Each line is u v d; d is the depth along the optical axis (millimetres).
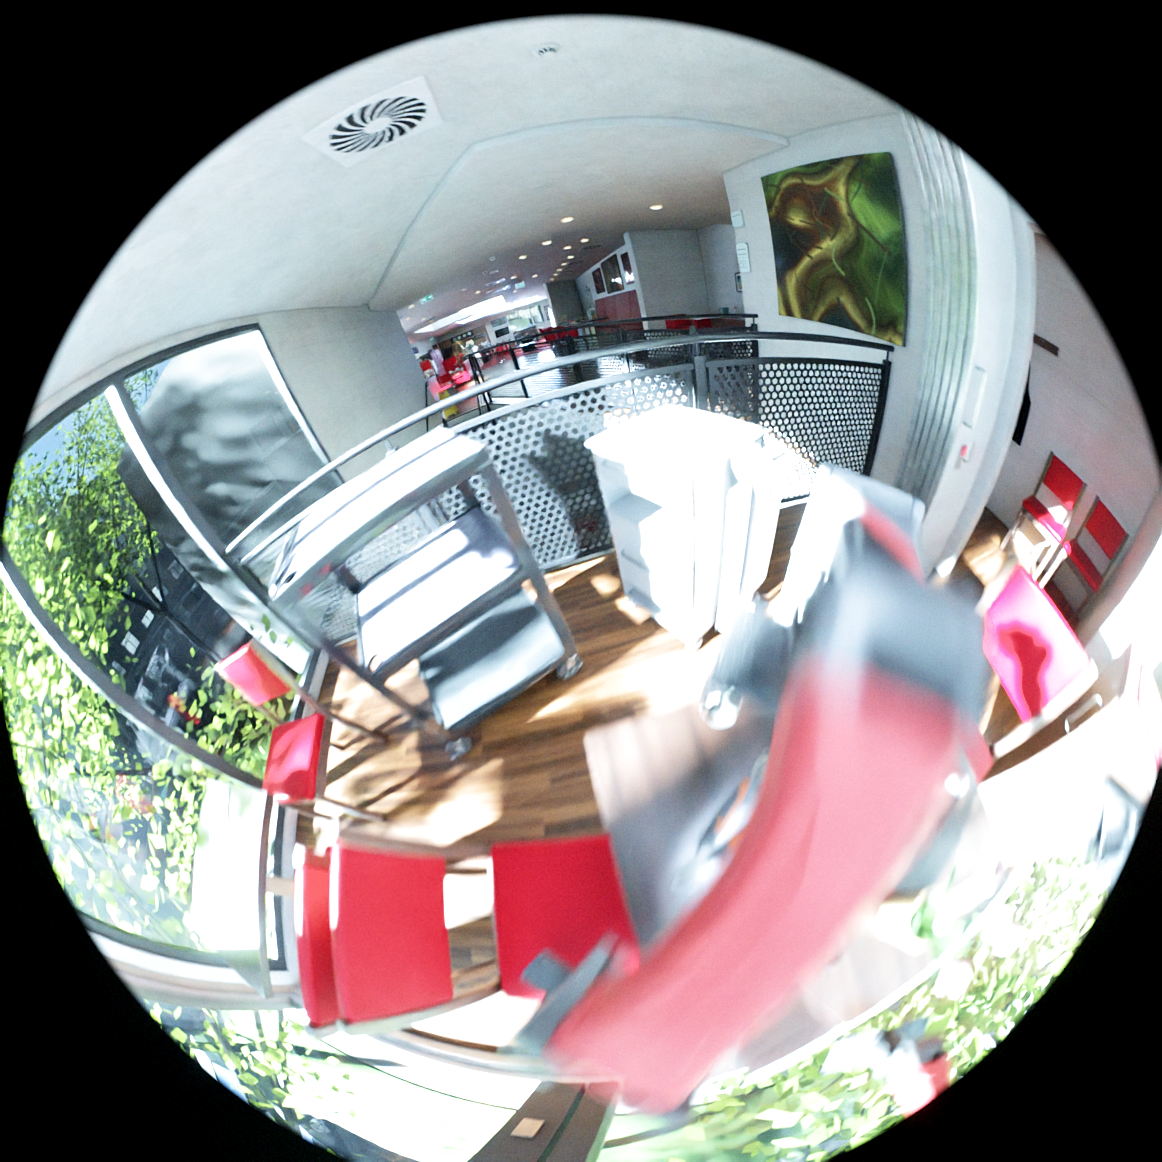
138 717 467
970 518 941
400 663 902
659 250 3565
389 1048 356
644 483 953
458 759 1355
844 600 83
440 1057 390
